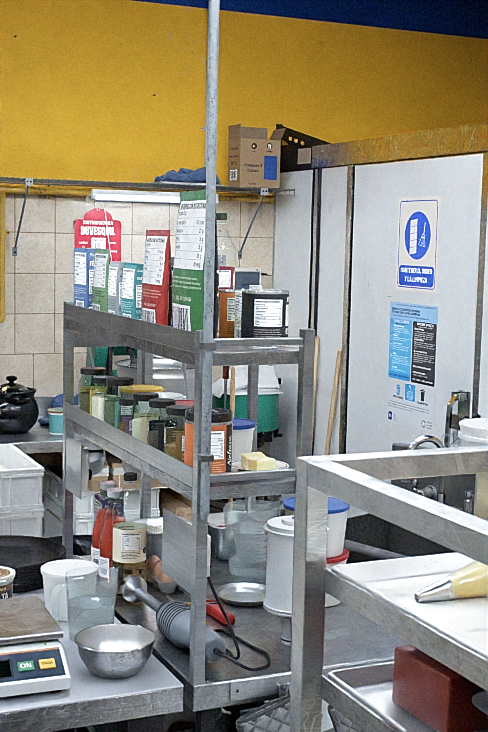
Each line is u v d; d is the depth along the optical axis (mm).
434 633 975
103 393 3084
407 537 3763
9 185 5525
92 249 3002
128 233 5843
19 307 5659
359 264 5331
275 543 2523
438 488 3541
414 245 4899
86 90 5680
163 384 5270
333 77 6217
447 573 1205
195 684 2326
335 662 2473
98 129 5726
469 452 1210
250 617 2754
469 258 4542
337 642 2597
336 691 1137
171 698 2308
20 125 5569
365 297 5289
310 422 2367
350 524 3674
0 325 5630
